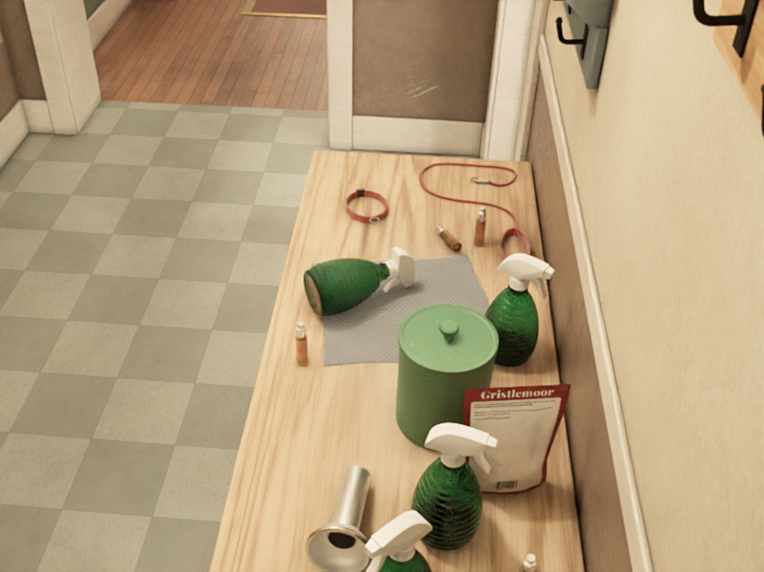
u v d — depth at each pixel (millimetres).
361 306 1535
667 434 825
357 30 3181
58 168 3327
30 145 3459
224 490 2162
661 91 917
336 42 3198
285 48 4238
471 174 1892
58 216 3075
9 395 2393
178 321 2653
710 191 745
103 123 3612
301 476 1240
